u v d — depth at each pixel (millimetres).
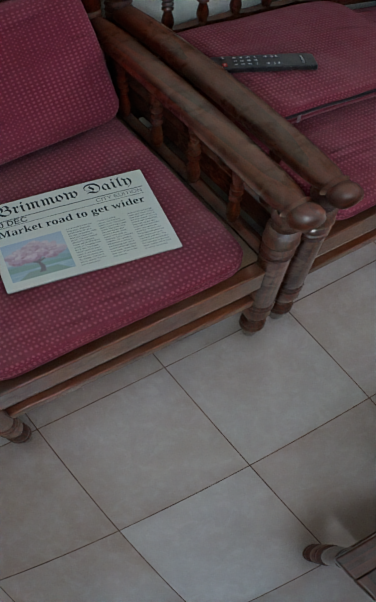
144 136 1198
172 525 1235
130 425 1334
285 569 1190
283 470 1294
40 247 996
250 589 1168
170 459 1302
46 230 1011
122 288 978
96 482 1274
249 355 1412
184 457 1304
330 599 1152
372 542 819
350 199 878
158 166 1092
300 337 1434
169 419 1342
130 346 1059
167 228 1020
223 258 1008
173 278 988
